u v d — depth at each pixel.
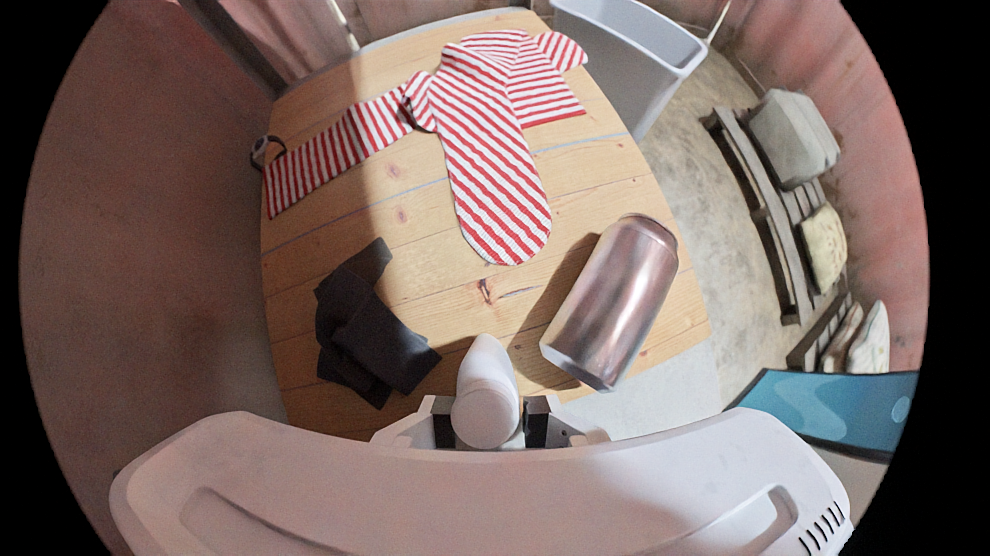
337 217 0.259
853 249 0.468
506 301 0.228
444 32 0.301
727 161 0.841
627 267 0.160
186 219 0.212
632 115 0.615
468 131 0.256
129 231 0.117
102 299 0.076
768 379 0.597
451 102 0.262
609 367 0.149
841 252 0.446
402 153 0.264
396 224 0.250
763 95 0.822
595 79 0.609
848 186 0.416
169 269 0.166
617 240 0.172
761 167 0.690
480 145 0.252
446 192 0.251
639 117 0.601
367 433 0.219
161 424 0.118
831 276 0.469
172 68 0.130
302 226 0.263
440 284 0.236
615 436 0.197
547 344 0.172
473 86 0.264
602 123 0.249
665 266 0.156
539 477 0.054
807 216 0.621
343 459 0.059
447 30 0.302
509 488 0.052
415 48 0.299
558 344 0.165
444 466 0.060
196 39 0.171
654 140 0.890
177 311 0.167
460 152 0.253
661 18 0.440
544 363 0.215
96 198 0.071
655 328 0.209
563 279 0.226
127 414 0.080
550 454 0.063
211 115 0.227
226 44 0.185
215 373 0.207
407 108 0.245
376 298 0.213
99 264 0.075
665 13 0.845
